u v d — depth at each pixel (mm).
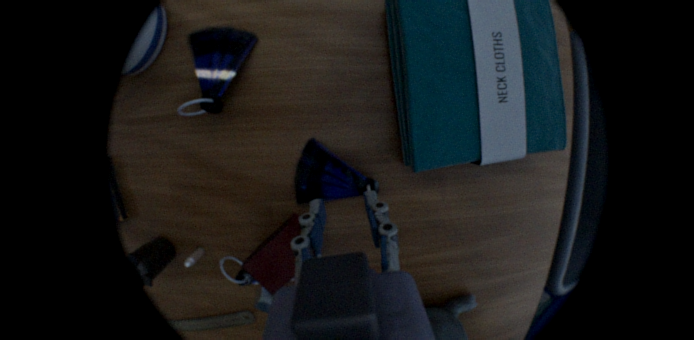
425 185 301
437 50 219
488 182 309
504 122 232
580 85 463
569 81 298
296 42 259
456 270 327
